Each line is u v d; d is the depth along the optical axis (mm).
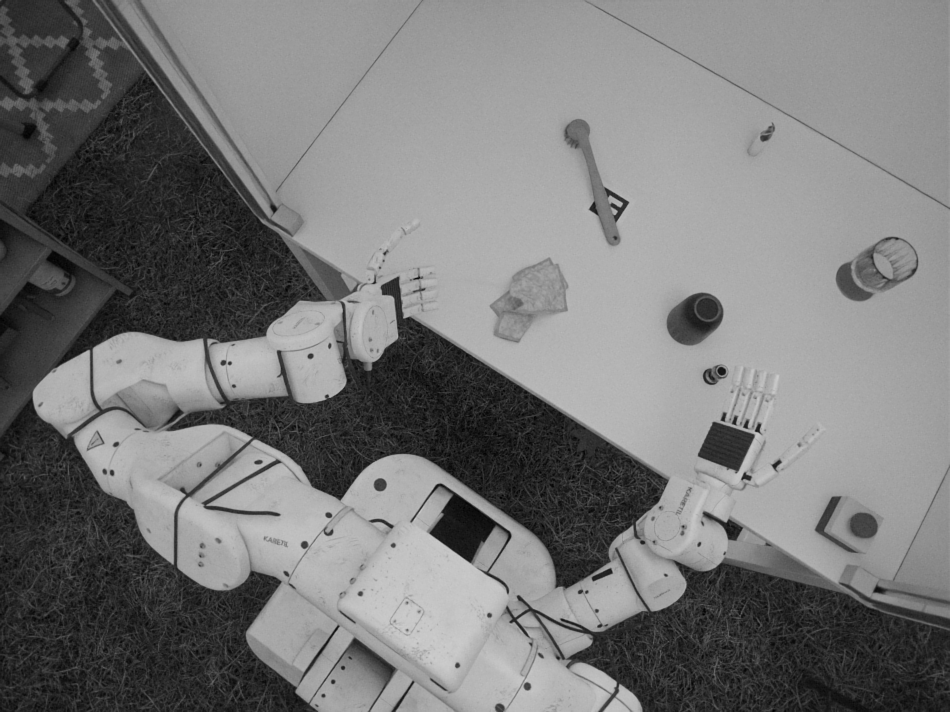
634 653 1832
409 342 2004
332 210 1274
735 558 1664
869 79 1139
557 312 1233
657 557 984
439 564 619
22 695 1803
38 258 1610
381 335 953
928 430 1198
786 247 1264
